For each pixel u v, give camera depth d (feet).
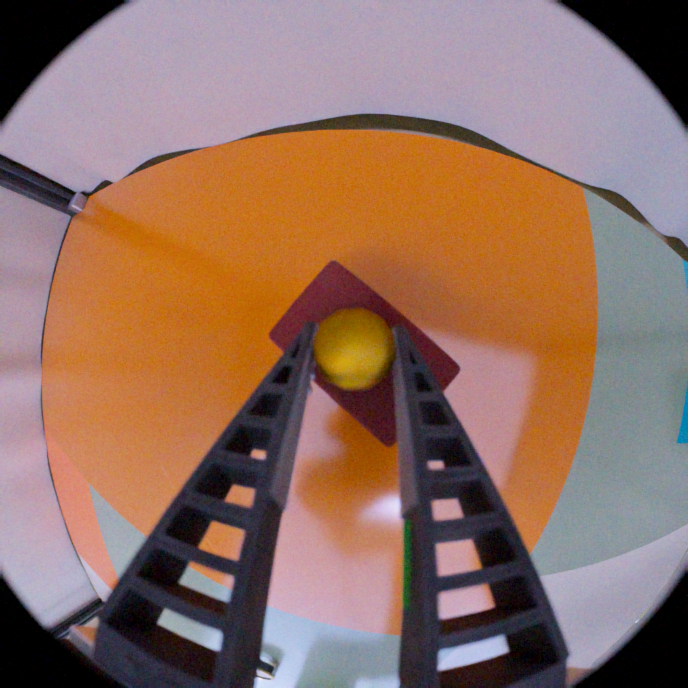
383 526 0.462
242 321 0.532
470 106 0.384
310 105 0.473
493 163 0.450
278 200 0.534
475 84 0.311
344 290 0.376
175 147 0.602
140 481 0.586
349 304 0.374
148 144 0.567
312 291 0.384
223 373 0.535
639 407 0.352
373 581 0.456
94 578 0.746
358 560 0.466
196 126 0.487
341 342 0.257
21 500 0.487
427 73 0.327
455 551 0.430
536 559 0.384
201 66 0.278
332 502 0.483
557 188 0.417
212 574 0.533
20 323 0.632
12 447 0.518
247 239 0.541
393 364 0.304
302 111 0.494
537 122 0.309
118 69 0.181
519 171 0.437
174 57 0.221
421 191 0.479
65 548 0.708
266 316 0.523
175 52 0.208
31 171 0.428
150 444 0.575
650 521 0.280
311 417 0.498
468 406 0.448
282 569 0.495
